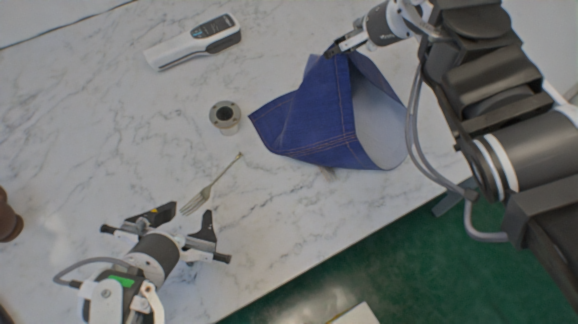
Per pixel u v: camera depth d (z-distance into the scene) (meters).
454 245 1.367
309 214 0.693
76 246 0.670
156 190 0.716
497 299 1.286
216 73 0.835
